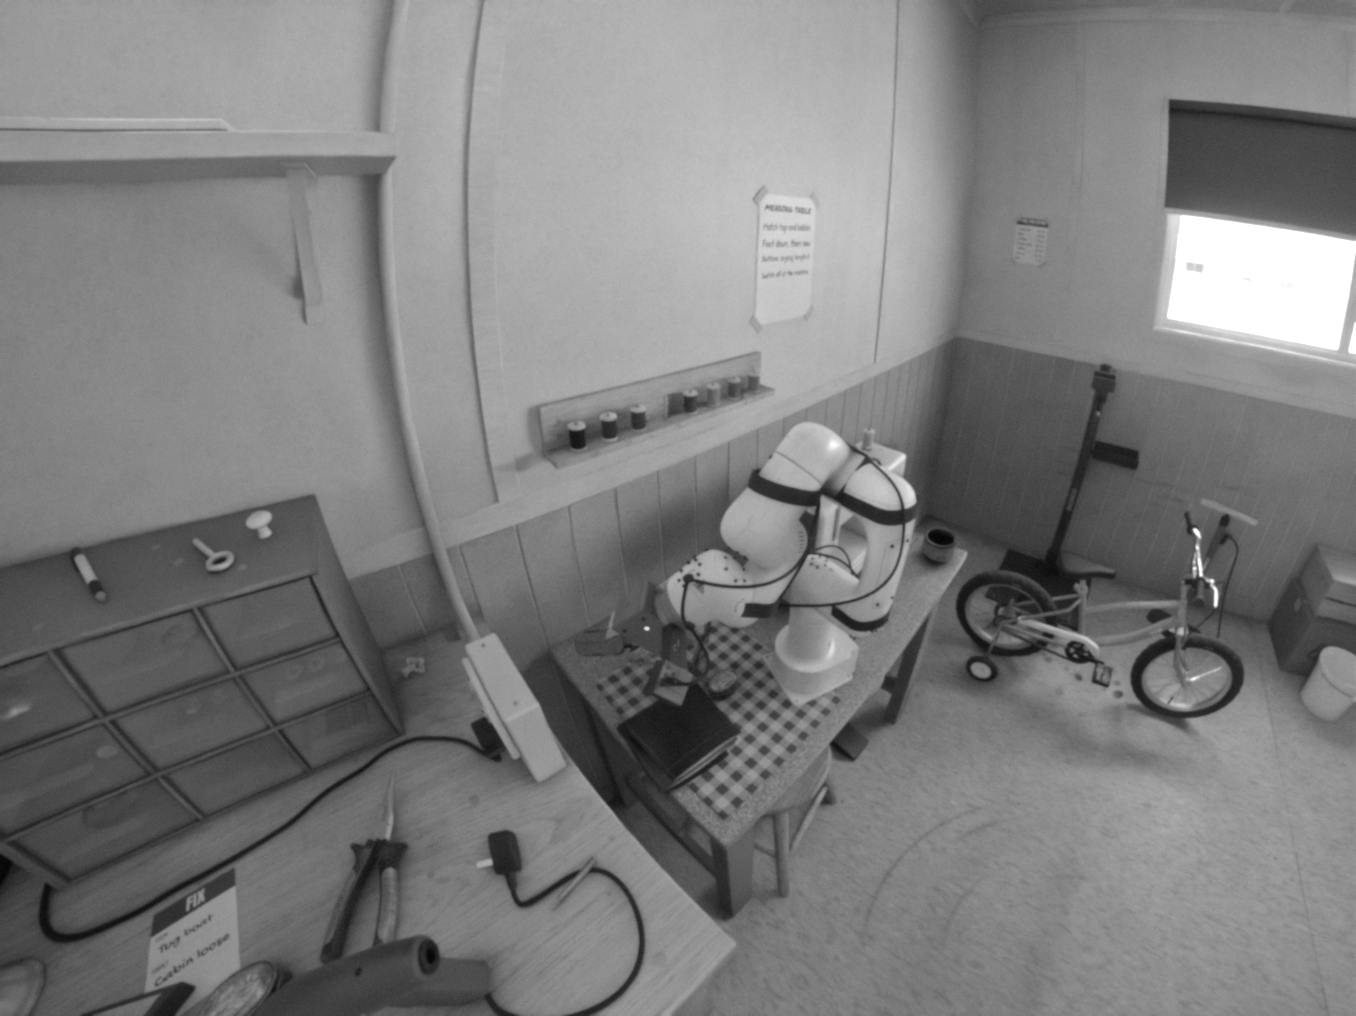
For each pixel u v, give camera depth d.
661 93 0.743
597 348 0.737
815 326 1.231
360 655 0.330
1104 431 1.803
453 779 0.320
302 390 0.390
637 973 0.178
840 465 0.609
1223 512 1.304
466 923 0.181
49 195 0.146
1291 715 0.815
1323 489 1.148
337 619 0.307
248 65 0.280
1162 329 1.613
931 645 1.513
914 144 1.535
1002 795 0.879
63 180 0.145
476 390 0.582
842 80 1.146
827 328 1.279
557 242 0.652
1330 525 1.113
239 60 0.271
